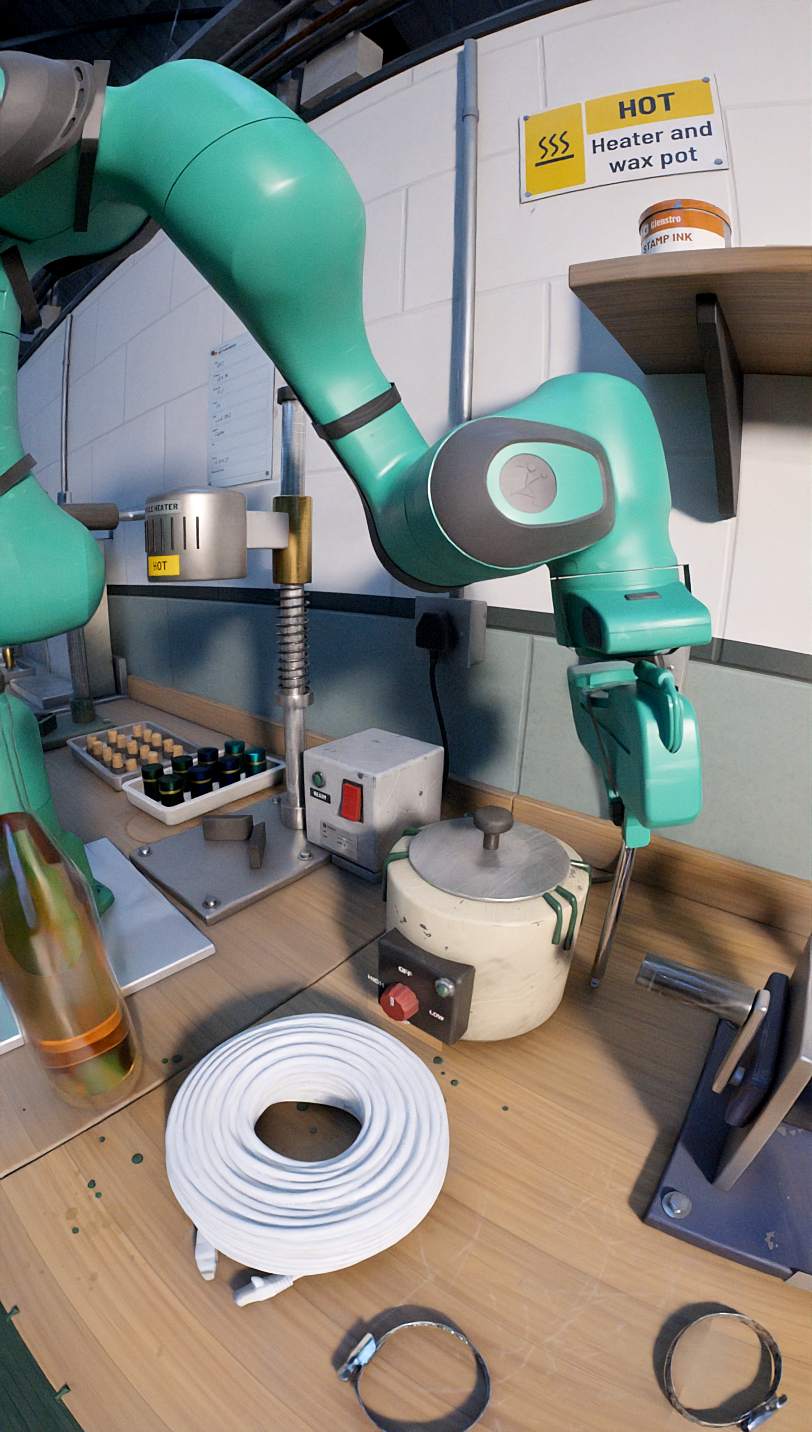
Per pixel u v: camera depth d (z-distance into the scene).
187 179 0.189
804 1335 0.154
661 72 0.321
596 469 0.273
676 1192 0.252
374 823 0.582
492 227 0.526
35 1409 0.397
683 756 0.282
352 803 0.586
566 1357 0.174
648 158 0.384
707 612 0.272
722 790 0.565
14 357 0.289
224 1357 0.170
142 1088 0.331
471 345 0.585
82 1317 0.172
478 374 0.608
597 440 0.285
